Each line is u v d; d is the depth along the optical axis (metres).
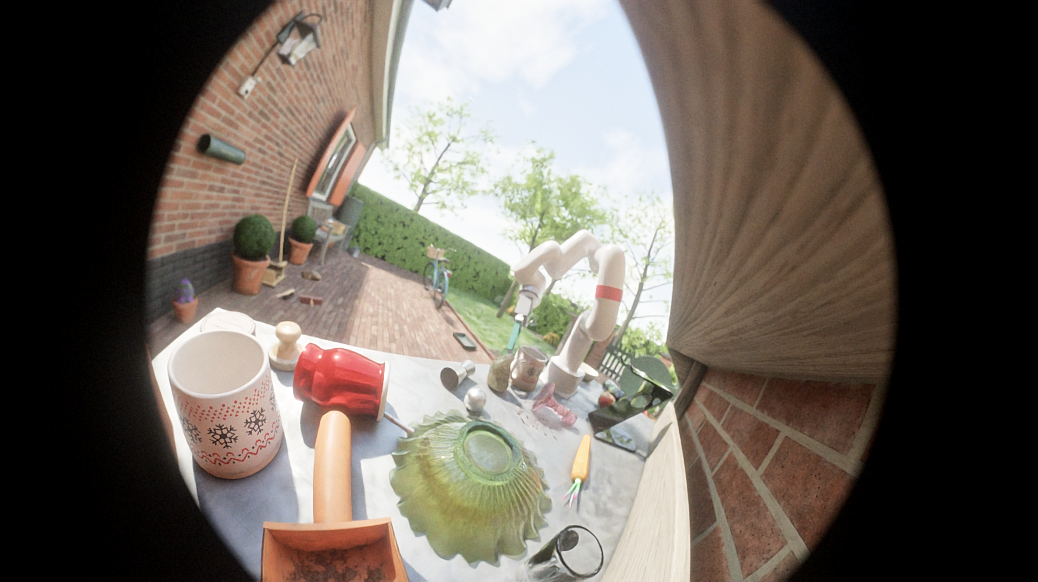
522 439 0.298
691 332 0.236
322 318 1.255
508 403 0.393
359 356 0.180
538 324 6.246
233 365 0.058
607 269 0.464
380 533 0.063
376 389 0.173
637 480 0.263
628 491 0.230
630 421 0.544
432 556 0.078
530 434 0.320
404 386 0.278
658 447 0.315
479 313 4.705
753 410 0.144
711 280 0.091
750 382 0.186
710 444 0.215
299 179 1.260
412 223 4.912
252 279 0.694
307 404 0.132
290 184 1.063
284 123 0.573
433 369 0.373
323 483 0.064
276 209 1.044
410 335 2.036
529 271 0.542
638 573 0.057
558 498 0.194
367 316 1.816
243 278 0.613
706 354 0.318
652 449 0.353
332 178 2.330
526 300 0.526
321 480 0.065
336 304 1.593
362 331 1.526
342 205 3.116
